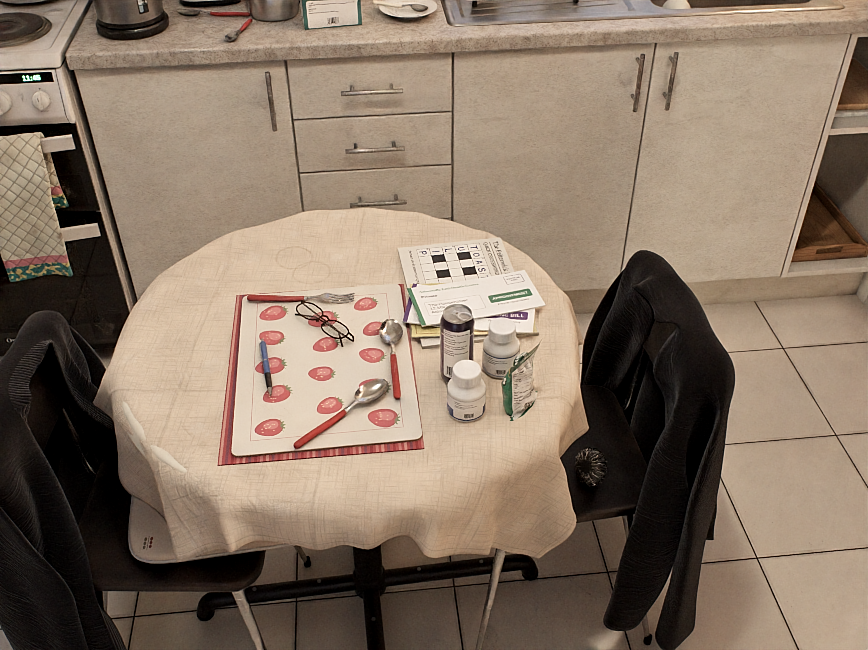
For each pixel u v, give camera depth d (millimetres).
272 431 1347
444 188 2407
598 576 2067
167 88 2152
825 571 2075
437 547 1289
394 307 1575
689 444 1579
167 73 2129
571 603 2013
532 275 1655
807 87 2331
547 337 1521
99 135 2209
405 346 1495
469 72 2207
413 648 1930
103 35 2126
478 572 2010
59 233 2175
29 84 2058
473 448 1315
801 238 2843
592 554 2114
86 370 1663
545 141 2350
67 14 2250
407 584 2052
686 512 1564
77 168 2205
